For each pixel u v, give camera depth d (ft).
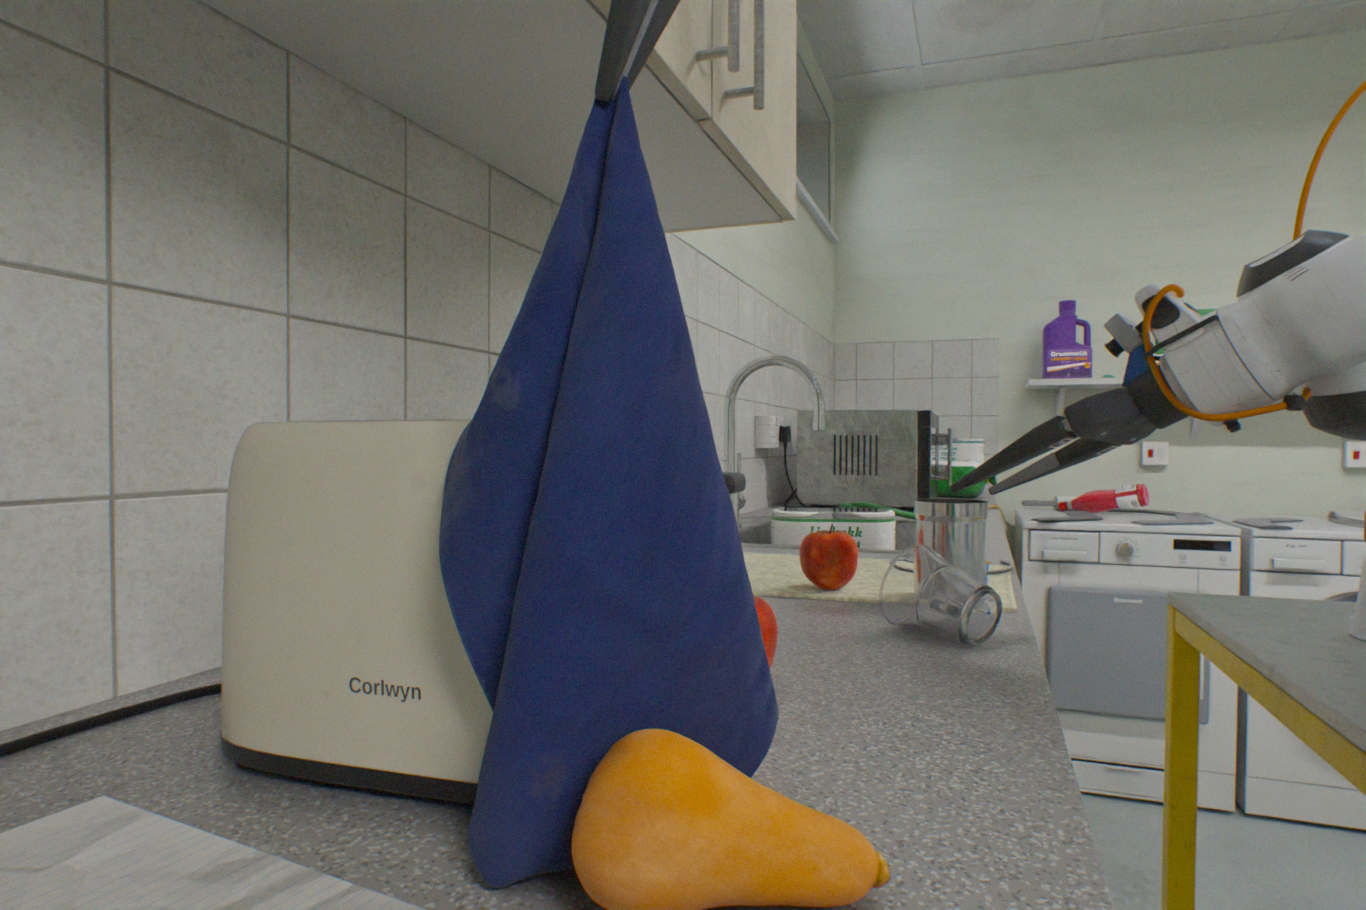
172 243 1.897
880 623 2.554
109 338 1.766
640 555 1.065
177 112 1.904
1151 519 8.160
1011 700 1.780
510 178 3.275
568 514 1.044
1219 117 8.994
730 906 0.983
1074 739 7.863
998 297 9.847
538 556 1.046
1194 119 9.079
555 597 1.032
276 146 2.176
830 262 10.252
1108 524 7.710
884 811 1.240
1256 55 8.860
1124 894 6.130
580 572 1.037
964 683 1.909
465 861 1.086
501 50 2.200
